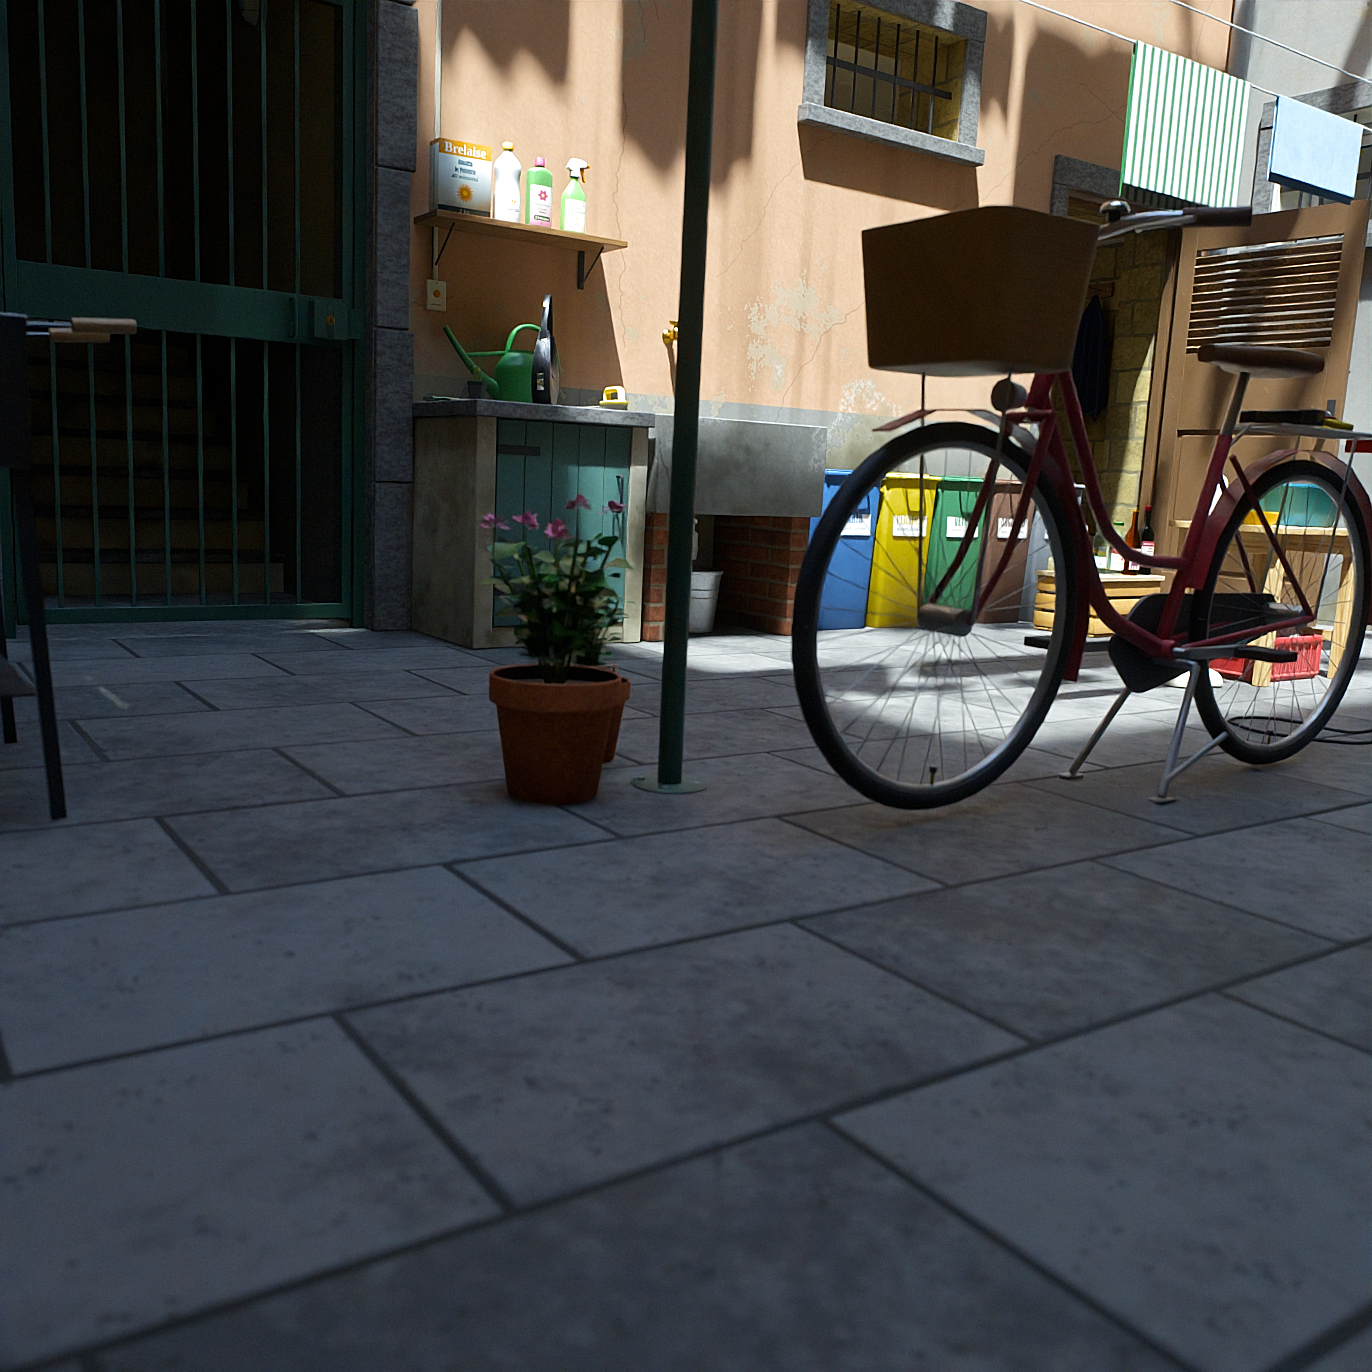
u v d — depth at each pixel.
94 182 6.723
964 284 1.981
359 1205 1.008
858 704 3.426
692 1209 1.023
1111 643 2.568
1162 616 2.582
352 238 4.279
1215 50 6.500
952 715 3.328
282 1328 0.861
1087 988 1.524
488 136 4.395
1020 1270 0.962
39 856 1.830
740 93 4.941
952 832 2.191
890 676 3.956
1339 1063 1.350
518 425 4.075
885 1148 1.133
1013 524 2.203
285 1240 0.958
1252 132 6.557
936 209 5.608
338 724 2.846
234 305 4.084
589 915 1.693
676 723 2.390
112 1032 1.289
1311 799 2.562
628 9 4.615
